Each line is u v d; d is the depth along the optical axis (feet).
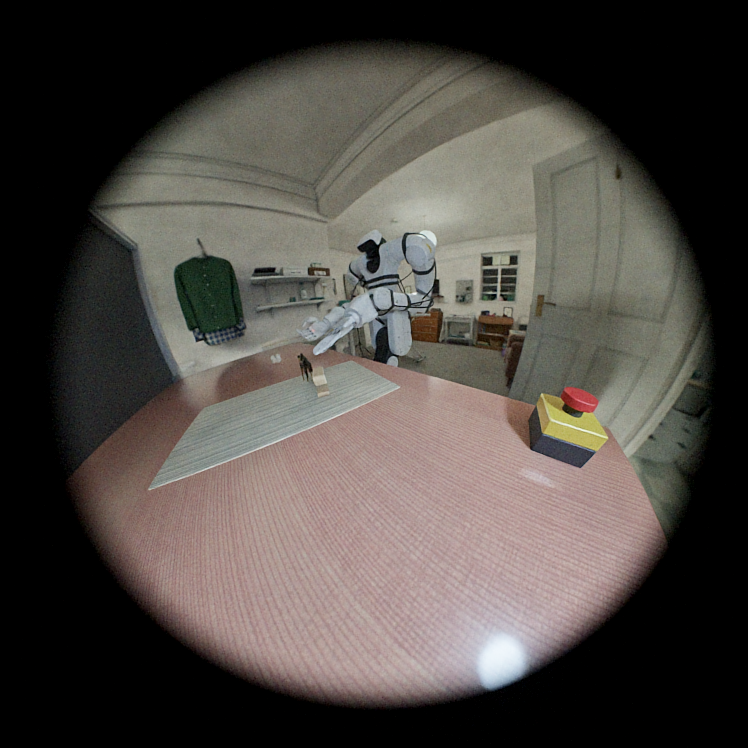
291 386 1.131
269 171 2.276
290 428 0.676
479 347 10.531
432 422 0.673
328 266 5.526
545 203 1.287
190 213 1.636
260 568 0.175
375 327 2.606
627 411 0.960
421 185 3.819
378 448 0.565
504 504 0.291
